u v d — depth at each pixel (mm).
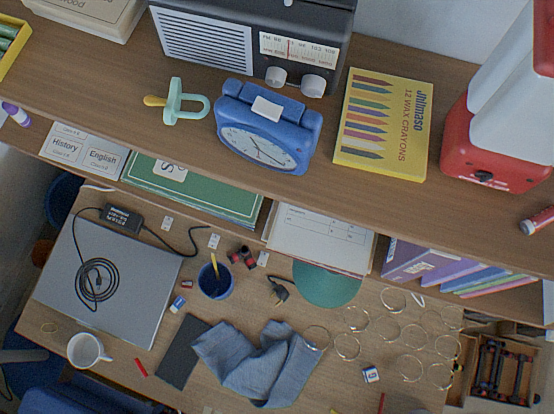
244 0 477
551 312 610
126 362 1056
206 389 1016
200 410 992
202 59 560
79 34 619
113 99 565
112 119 551
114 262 1166
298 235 723
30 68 595
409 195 483
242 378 985
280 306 1108
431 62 565
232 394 1008
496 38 514
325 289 821
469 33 524
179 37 532
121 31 579
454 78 552
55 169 1863
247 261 1150
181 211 798
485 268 559
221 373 1024
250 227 763
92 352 1065
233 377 989
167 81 574
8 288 1707
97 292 1127
